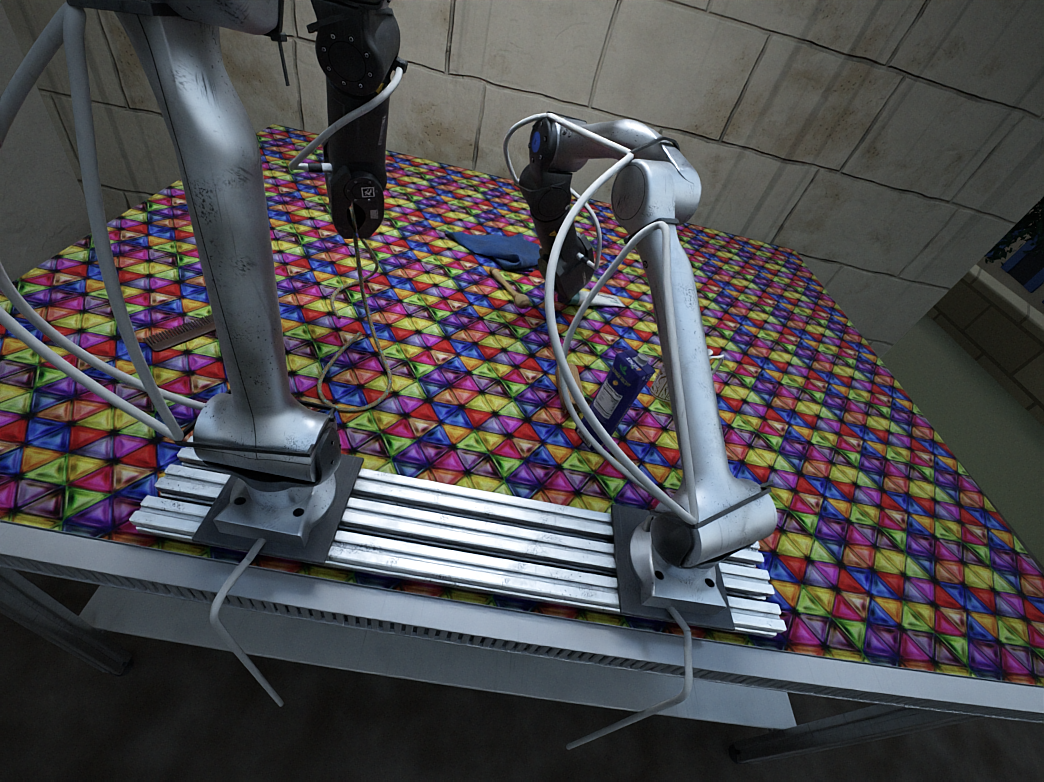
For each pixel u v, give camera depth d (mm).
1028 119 1279
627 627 507
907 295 1712
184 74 226
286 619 1011
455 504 537
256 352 338
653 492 386
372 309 809
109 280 271
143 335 659
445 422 661
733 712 1060
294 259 867
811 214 1509
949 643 570
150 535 471
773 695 1105
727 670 497
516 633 481
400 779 1041
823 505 696
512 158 1423
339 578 481
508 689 1004
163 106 235
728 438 760
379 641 1019
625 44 1205
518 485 610
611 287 1039
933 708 547
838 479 744
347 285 834
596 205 1375
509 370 768
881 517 703
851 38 1172
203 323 701
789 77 1241
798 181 1436
